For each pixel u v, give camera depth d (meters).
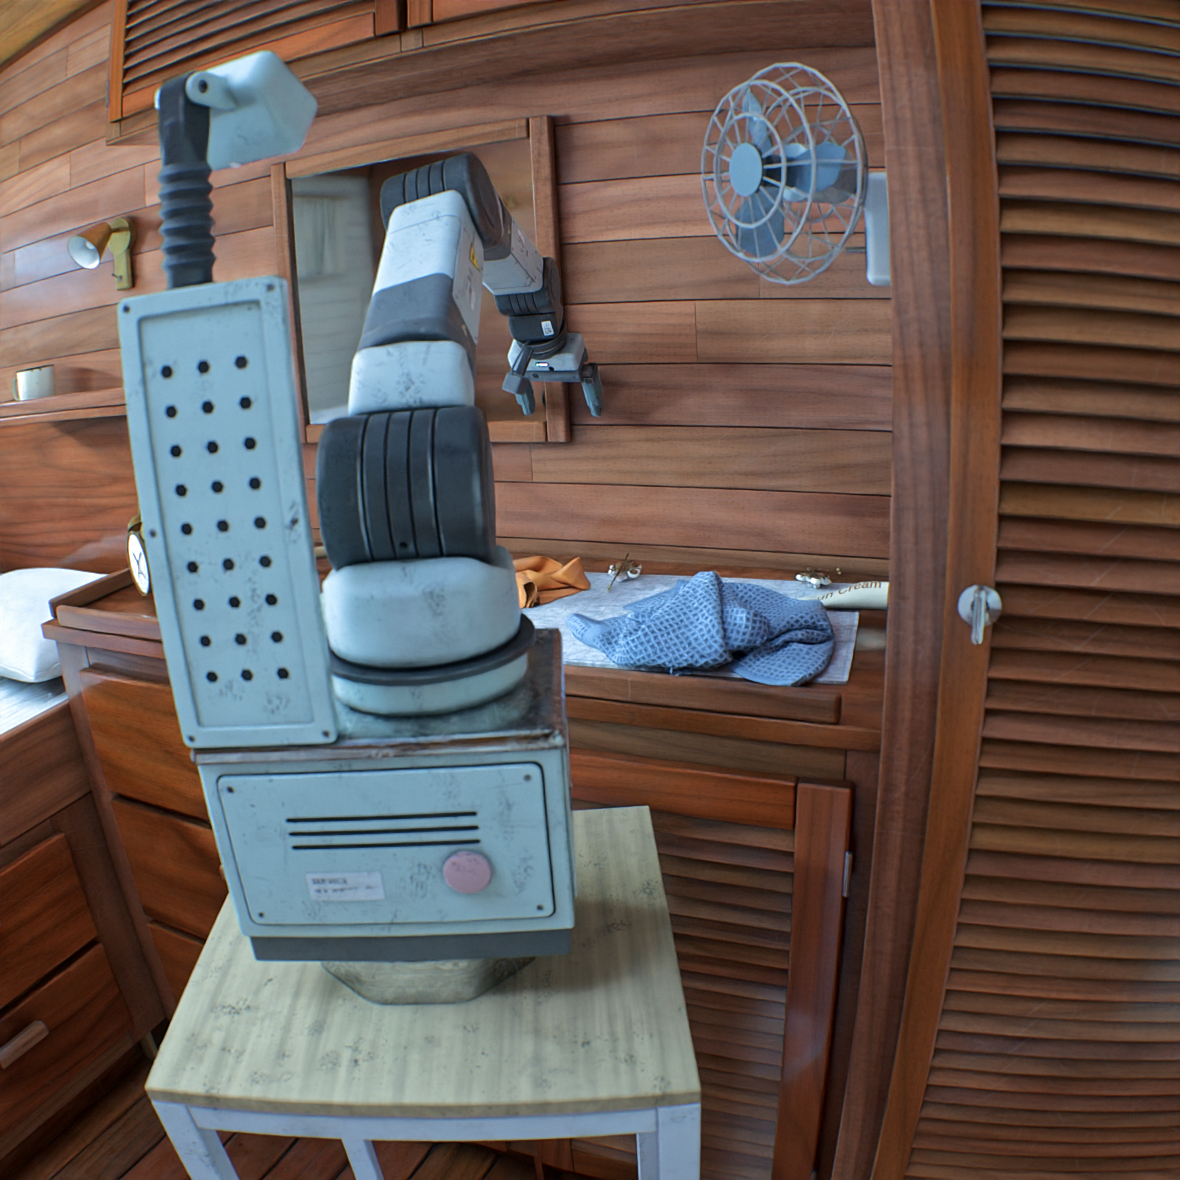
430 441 0.660
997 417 0.656
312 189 1.500
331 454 0.654
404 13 1.095
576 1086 0.645
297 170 1.488
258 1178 1.354
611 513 1.492
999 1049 0.805
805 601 1.160
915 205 0.650
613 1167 1.245
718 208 1.294
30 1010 1.284
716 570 1.422
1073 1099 0.795
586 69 1.294
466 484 0.653
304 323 1.581
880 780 0.793
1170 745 0.673
